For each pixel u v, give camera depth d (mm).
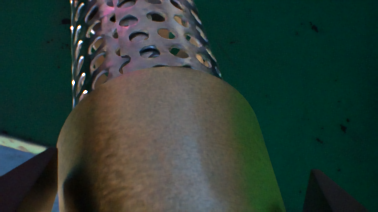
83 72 183
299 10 640
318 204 150
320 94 616
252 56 616
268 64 616
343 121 611
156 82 160
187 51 179
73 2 214
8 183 140
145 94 158
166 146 147
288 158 590
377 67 635
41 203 148
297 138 598
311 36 634
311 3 645
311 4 645
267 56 619
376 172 601
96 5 198
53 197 157
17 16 588
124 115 155
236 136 155
